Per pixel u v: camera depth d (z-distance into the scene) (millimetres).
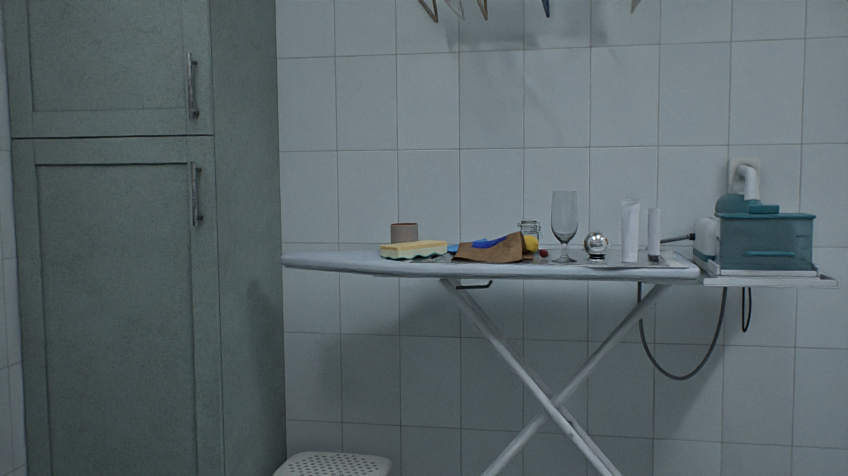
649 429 2465
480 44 2458
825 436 2372
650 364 2447
